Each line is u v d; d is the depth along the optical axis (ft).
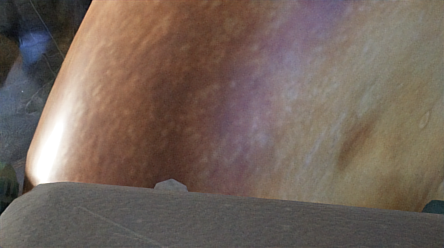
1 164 0.427
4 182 0.419
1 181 0.419
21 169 1.487
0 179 0.419
